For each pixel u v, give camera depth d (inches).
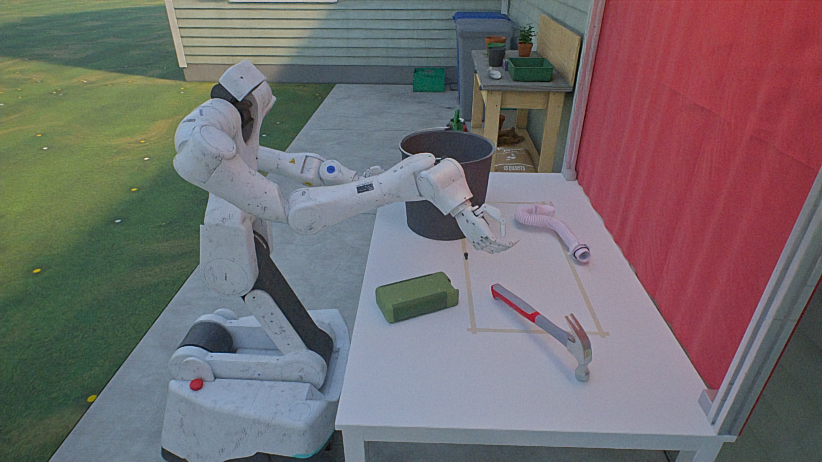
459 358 42.42
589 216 65.07
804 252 27.74
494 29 182.53
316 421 57.45
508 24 183.56
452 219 57.87
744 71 35.90
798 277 28.53
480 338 44.60
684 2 44.52
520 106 122.89
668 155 47.06
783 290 29.29
